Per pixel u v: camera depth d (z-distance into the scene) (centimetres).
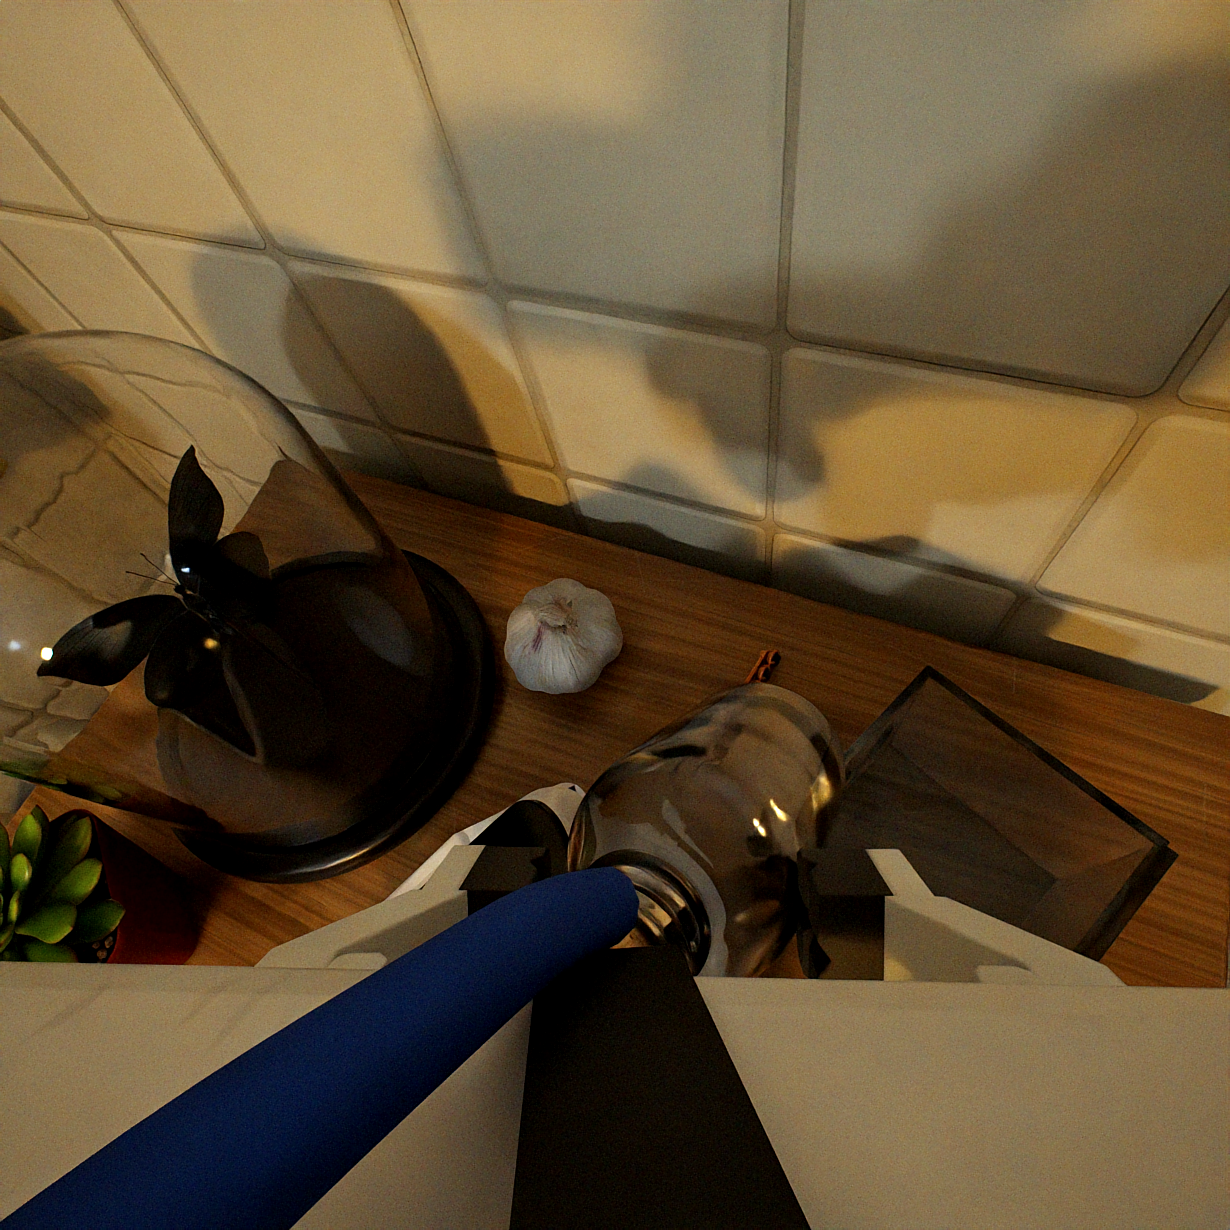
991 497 25.8
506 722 32.4
